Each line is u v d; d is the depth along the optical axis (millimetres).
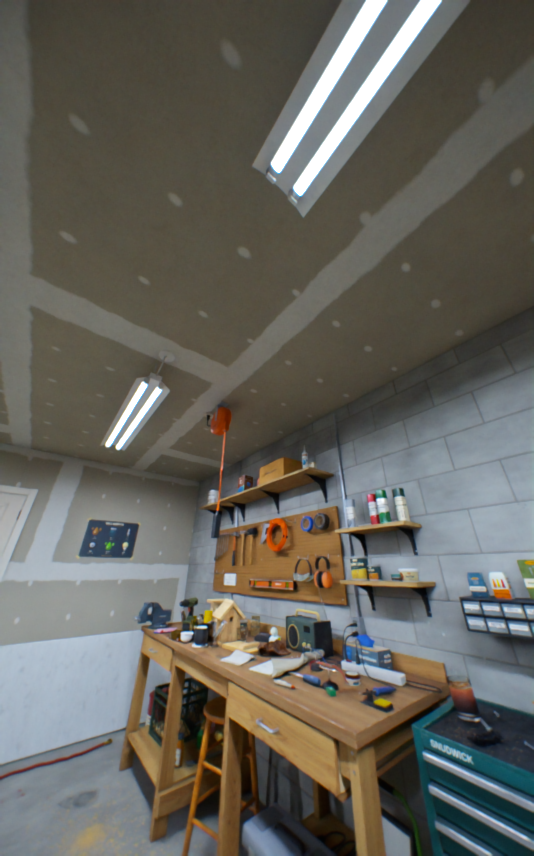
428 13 538
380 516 1564
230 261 1204
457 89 773
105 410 2324
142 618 2362
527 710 1033
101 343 1639
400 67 605
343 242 1134
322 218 1056
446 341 1622
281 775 1738
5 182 960
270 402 2211
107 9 663
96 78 757
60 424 2548
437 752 855
